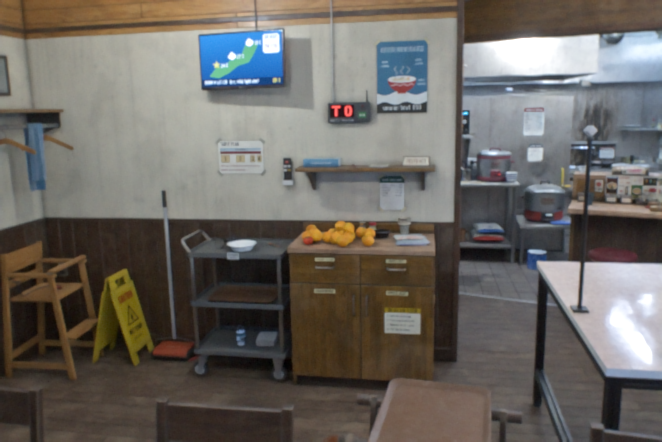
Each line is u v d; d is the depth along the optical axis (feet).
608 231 13.881
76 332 11.641
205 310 12.748
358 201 11.714
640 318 7.047
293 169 11.826
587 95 26.653
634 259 12.429
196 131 12.036
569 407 10.027
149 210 12.546
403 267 10.253
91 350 12.931
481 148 20.764
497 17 15.141
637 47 23.420
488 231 19.670
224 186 12.149
